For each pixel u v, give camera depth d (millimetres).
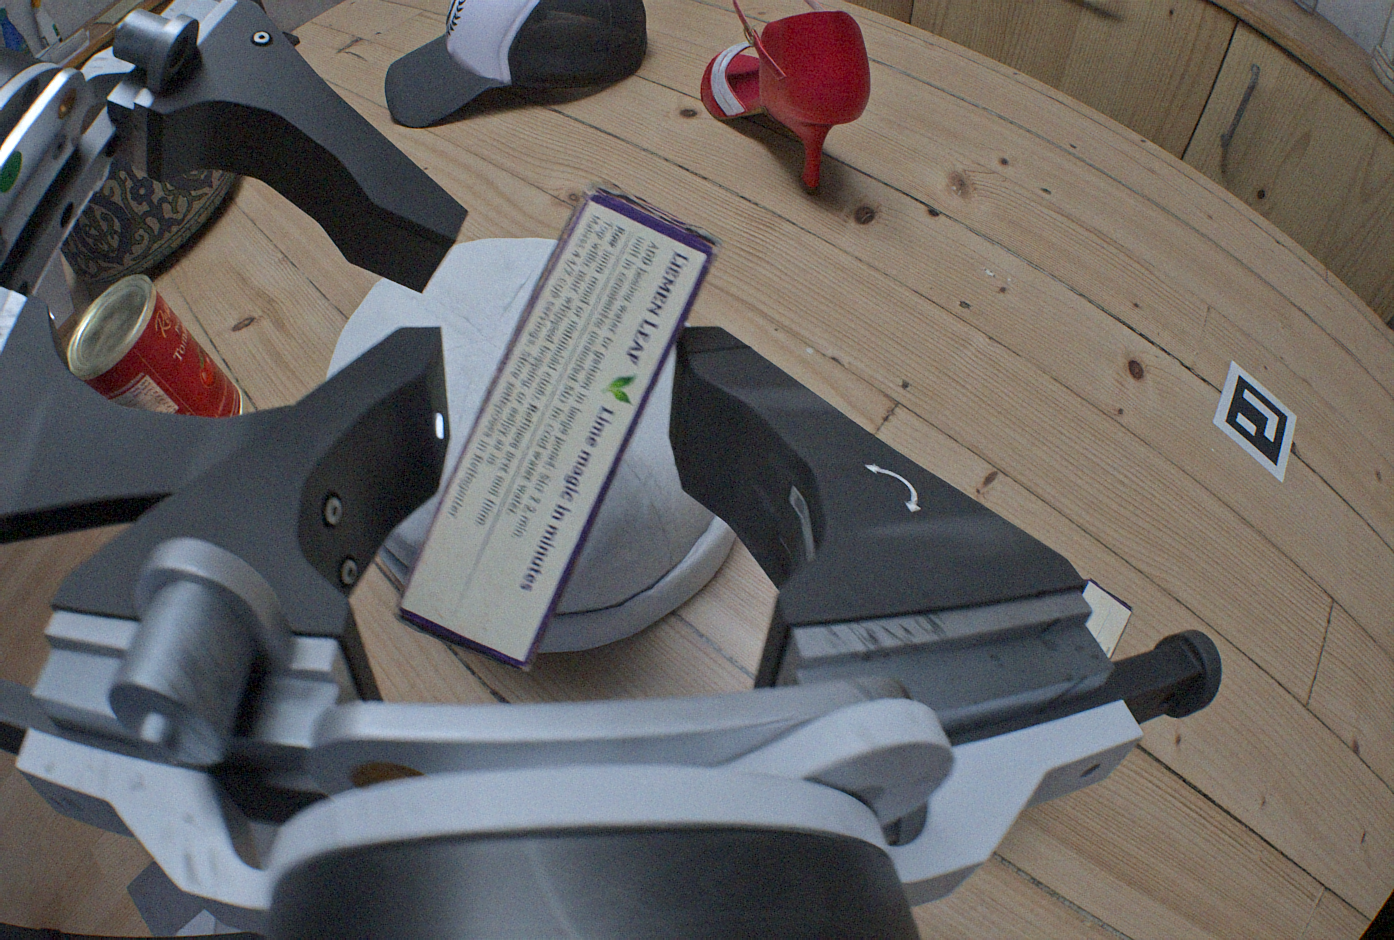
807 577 76
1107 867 227
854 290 411
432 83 533
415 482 117
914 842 55
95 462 84
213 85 111
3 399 74
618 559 251
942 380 373
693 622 311
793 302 408
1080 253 424
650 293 121
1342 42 534
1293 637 267
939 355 382
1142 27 664
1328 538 293
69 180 94
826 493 90
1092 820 241
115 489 85
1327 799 208
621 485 241
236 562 55
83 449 83
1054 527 321
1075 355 378
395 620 317
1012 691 65
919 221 443
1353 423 333
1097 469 336
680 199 464
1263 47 535
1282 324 384
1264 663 263
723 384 115
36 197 93
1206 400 354
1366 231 553
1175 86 687
